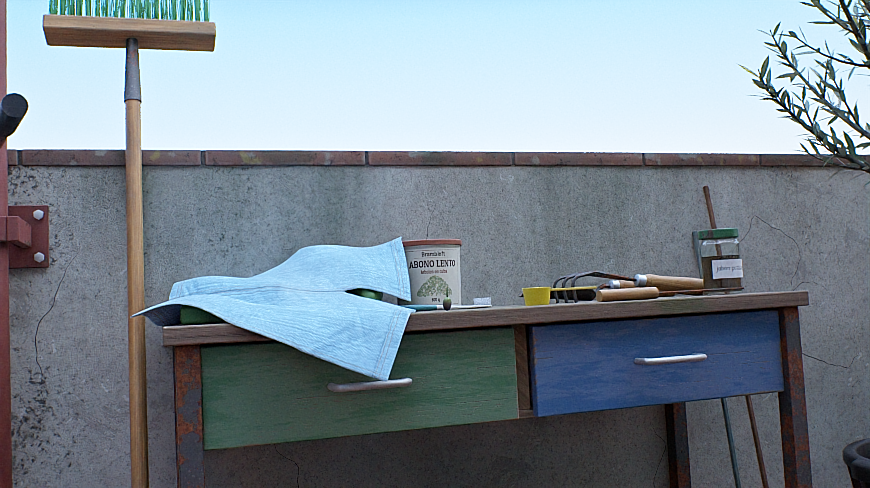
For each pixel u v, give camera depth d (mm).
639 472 1626
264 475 1410
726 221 1741
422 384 1144
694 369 1278
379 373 1052
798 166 1813
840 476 1773
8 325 1226
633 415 1631
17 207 1322
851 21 1447
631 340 1249
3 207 1230
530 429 1562
